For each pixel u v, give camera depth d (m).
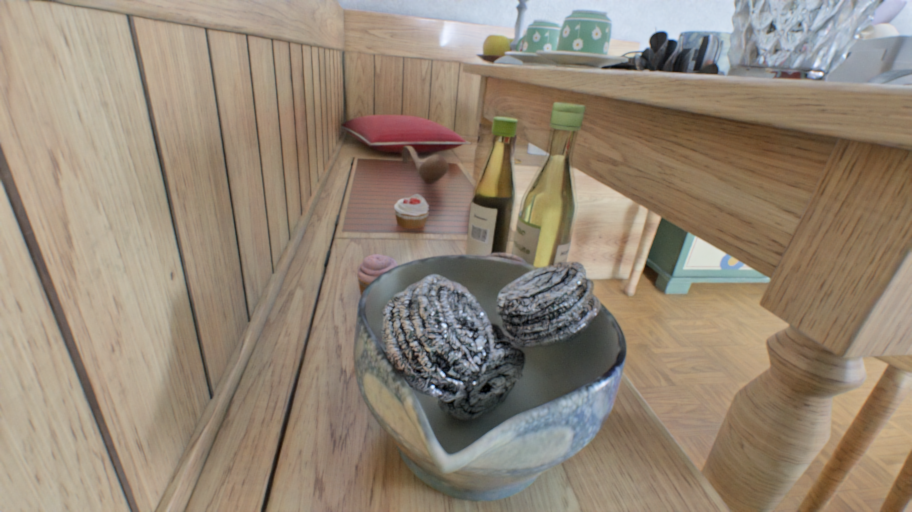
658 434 0.369
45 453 0.169
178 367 0.281
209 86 0.327
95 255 0.197
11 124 0.151
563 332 0.300
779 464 0.310
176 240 0.276
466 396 0.308
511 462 0.231
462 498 0.296
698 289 1.656
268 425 0.342
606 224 1.559
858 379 0.276
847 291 0.252
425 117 1.647
